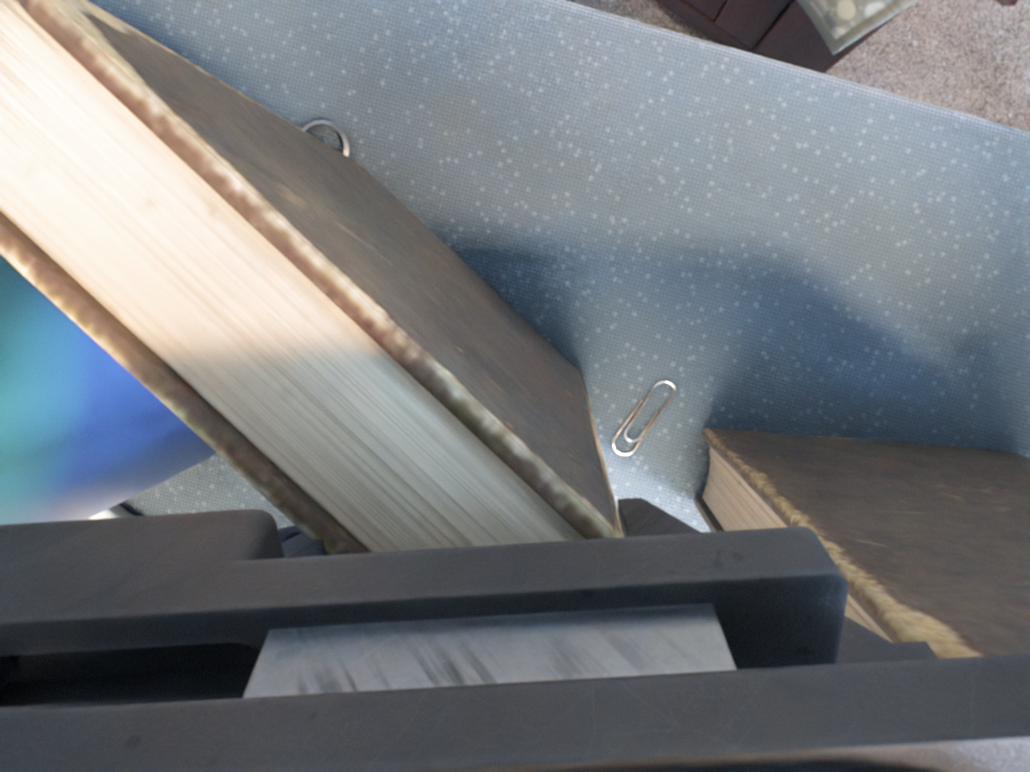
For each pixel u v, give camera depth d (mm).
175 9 264
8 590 70
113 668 73
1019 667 54
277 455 100
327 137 267
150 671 73
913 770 50
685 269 264
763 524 198
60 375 149
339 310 97
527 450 95
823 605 66
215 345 99
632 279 266
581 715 53
